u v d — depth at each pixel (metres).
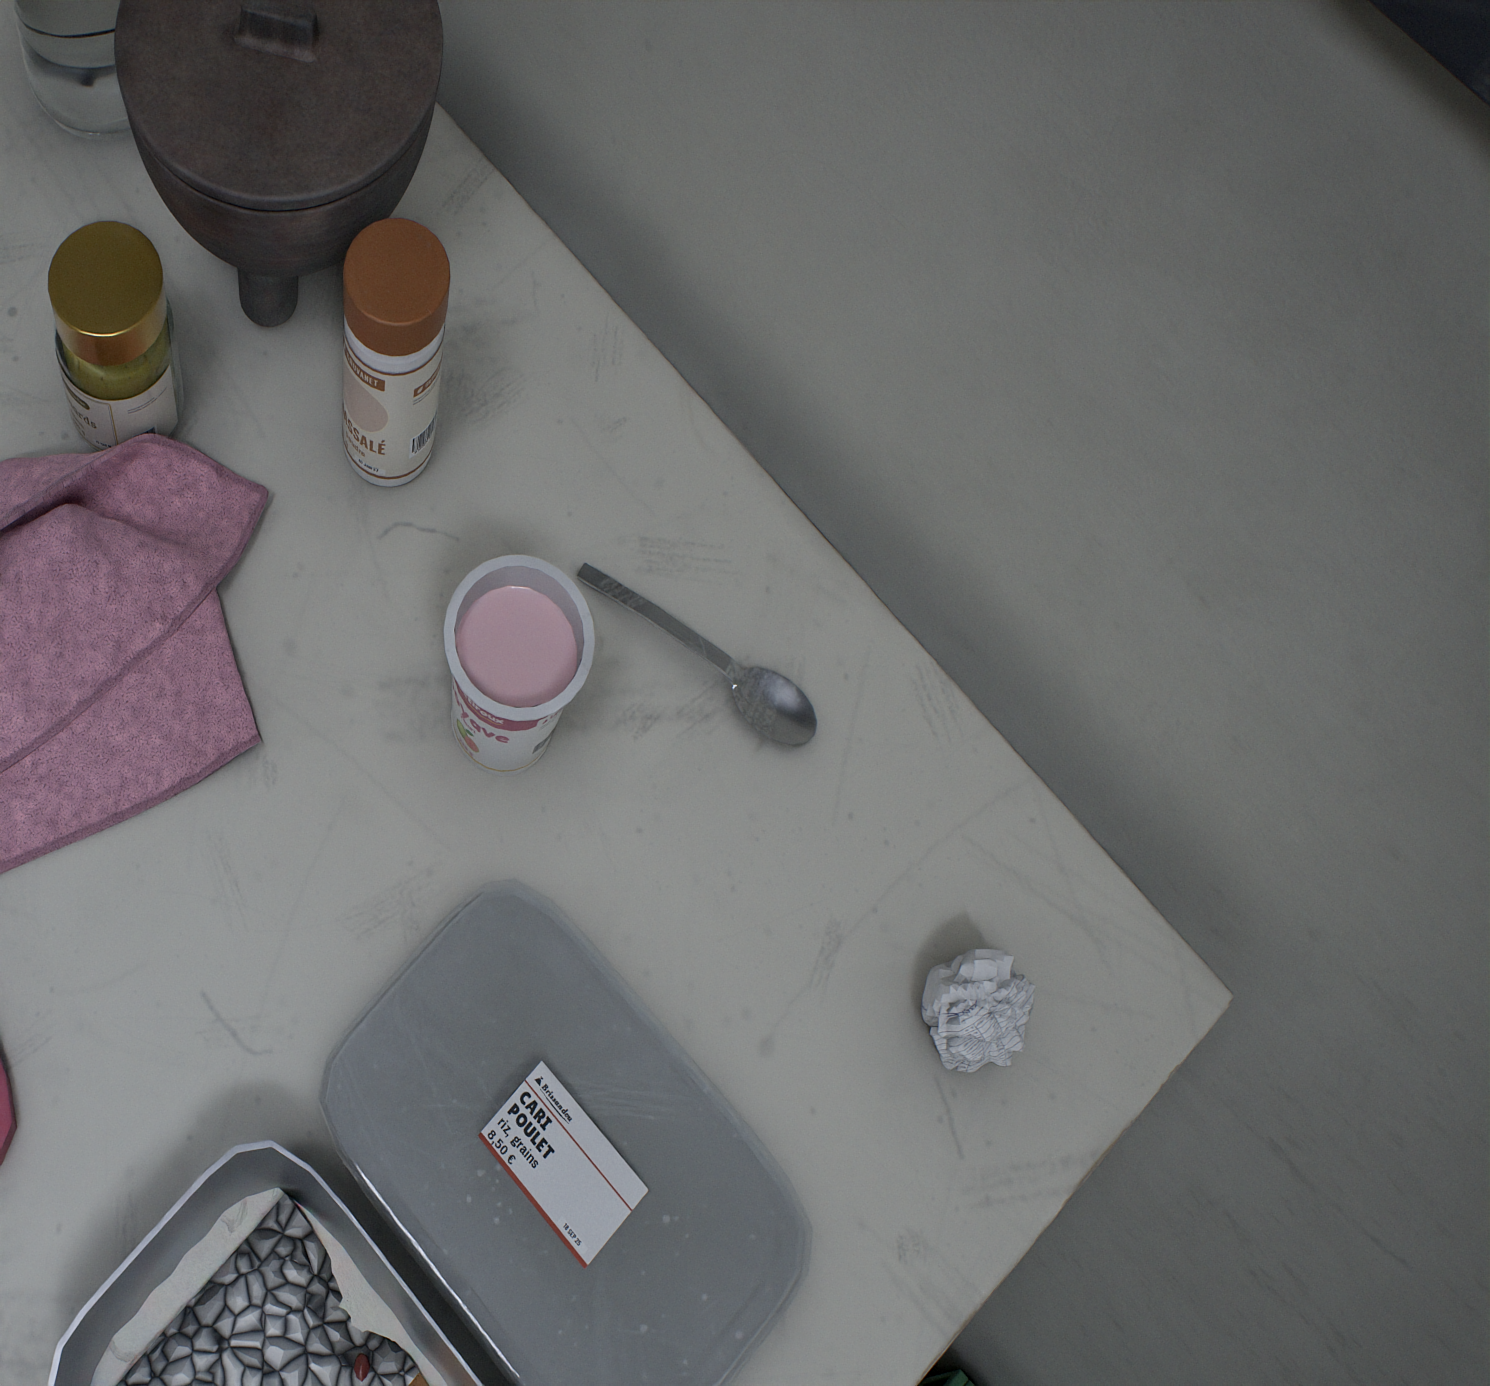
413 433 0.705
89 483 0.737
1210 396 0.555
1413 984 0.623
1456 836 0.568
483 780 0.697
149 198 0.792
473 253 0.783
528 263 0.781
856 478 0.742
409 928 0.676
